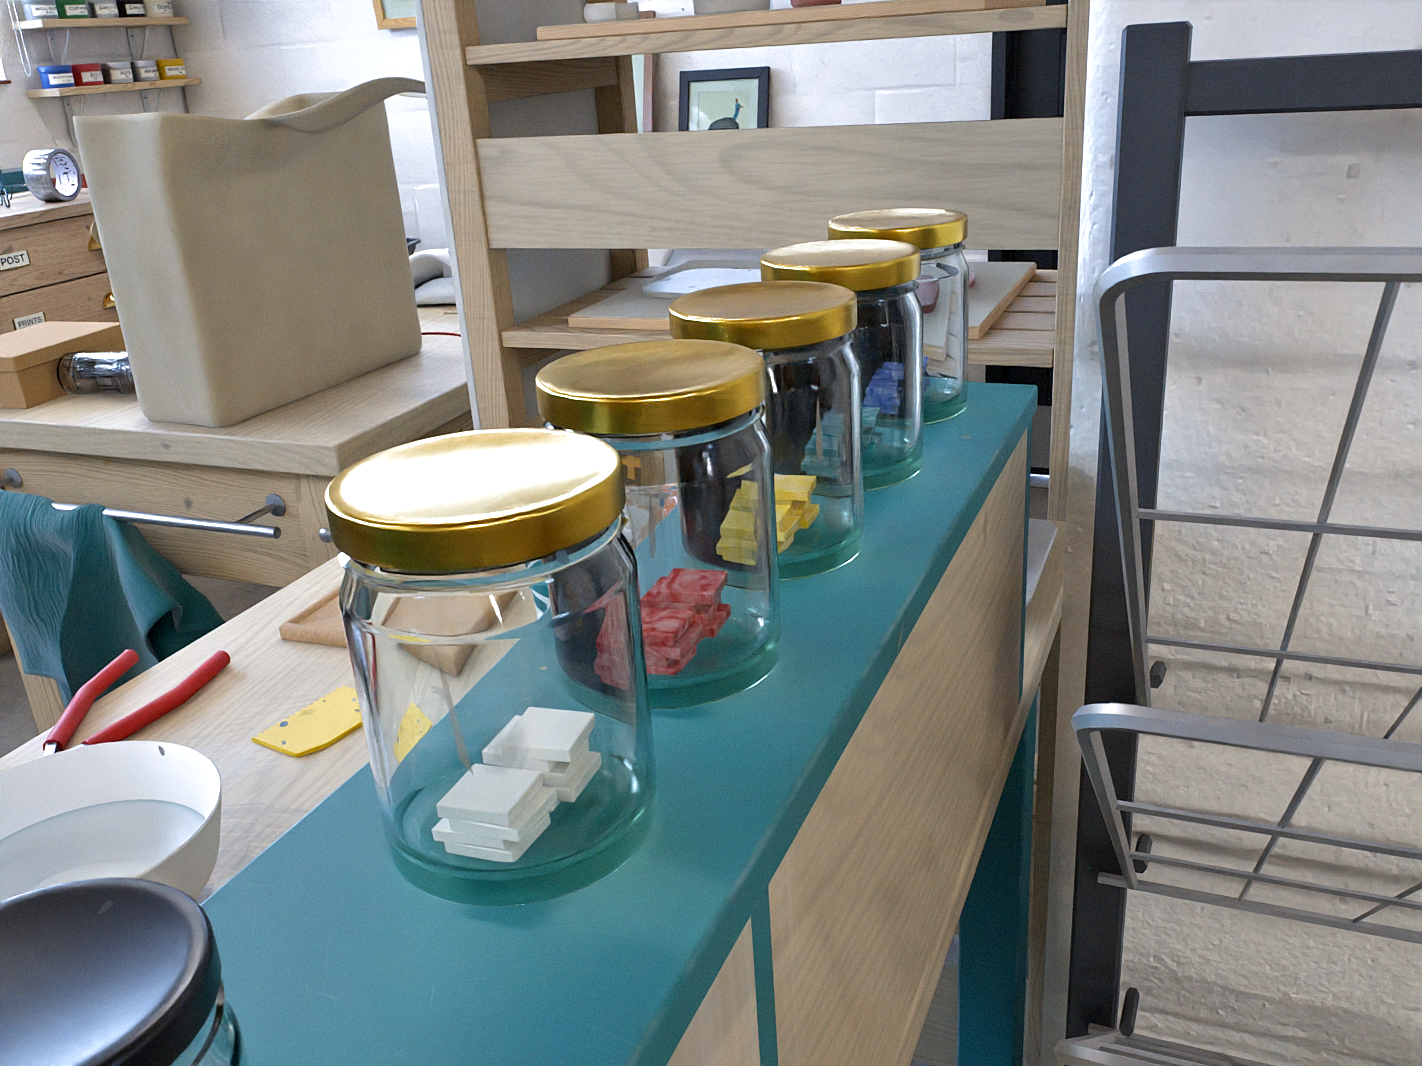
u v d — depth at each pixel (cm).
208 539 140.2
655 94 325.4
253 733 79.6
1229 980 68.8
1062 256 98.1
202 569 142.4
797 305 45.7
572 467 30.0
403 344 155.8
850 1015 43.8
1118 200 50.7
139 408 142.3
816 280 52.7
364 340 149.5
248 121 127.2
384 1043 26.8
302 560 135.7
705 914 30.1
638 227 111.7
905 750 48.2
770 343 44.0
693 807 34.3
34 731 237.7
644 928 29.8
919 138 99.4
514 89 120.8
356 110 125.7
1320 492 57.5
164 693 85.5
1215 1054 63.3
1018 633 73.8
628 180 110.4
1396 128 50.9
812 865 37.7
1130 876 55.7
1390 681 59.5
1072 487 62.5
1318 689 61.0
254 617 96.3
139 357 133.1
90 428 136.8
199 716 82.2
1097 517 56.0
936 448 61.4
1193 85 48.4
